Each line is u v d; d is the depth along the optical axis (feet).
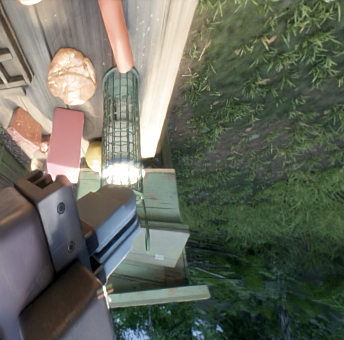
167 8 0.810
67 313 0.221
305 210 8.039
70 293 0.243
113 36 0.710
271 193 7.483
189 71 3.851
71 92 1.151
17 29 0.988
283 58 3.368
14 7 0.901
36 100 1.422
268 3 2.768
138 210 3.039
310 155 5.315
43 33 1.002
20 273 0.245
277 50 3.274
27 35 1.007
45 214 0.266
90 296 0.231
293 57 3.267
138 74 1.082
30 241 0.251
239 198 8.717
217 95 4.234
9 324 0.238
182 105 4.594
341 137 4.696
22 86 1.233
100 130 1.609
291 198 7.201
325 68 3.400
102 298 0.236
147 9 0.824
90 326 0.226
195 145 5.888
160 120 1.395
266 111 4.390
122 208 0.390
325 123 4.414
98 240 0.352
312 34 3.002
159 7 0.811
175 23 0.853
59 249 0.280
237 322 16.233
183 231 2.659
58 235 0.279
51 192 0.272
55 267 0.281
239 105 4.367
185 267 3.428
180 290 3.154
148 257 3.428
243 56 3.444
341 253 13.142
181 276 3.397
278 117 4.465
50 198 0.269
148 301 3.226
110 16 0.655
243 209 9.265
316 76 3.484
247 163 6.259
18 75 1.209
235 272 14.893
